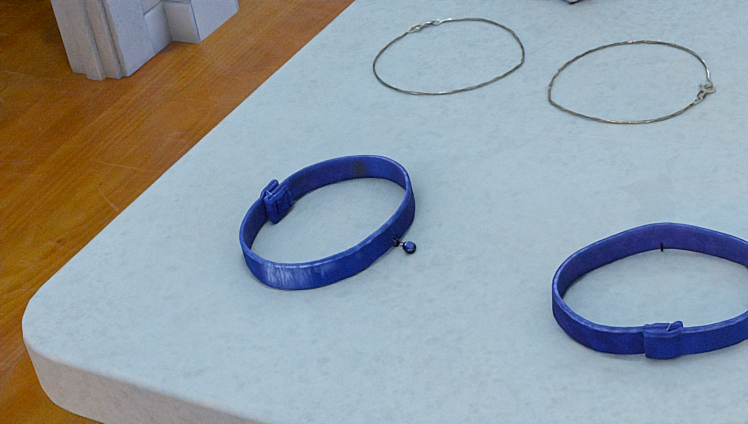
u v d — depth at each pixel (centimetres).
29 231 199.8
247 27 239.4
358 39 63.6
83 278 52.2
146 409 47.7
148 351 48.2
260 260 49.7
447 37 62.5
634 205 50.4
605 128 54.7
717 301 45.5
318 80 61.2
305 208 53.6
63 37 233.2
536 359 44.7
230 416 45.4
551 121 55.7
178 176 56.8
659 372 43.3
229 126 59.3
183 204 55.1
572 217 50.4
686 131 53.6
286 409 44.7
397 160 55.2
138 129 217.8
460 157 54.7
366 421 43.7
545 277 48.0
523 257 49.0
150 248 53.1
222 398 45.6
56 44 246.6
